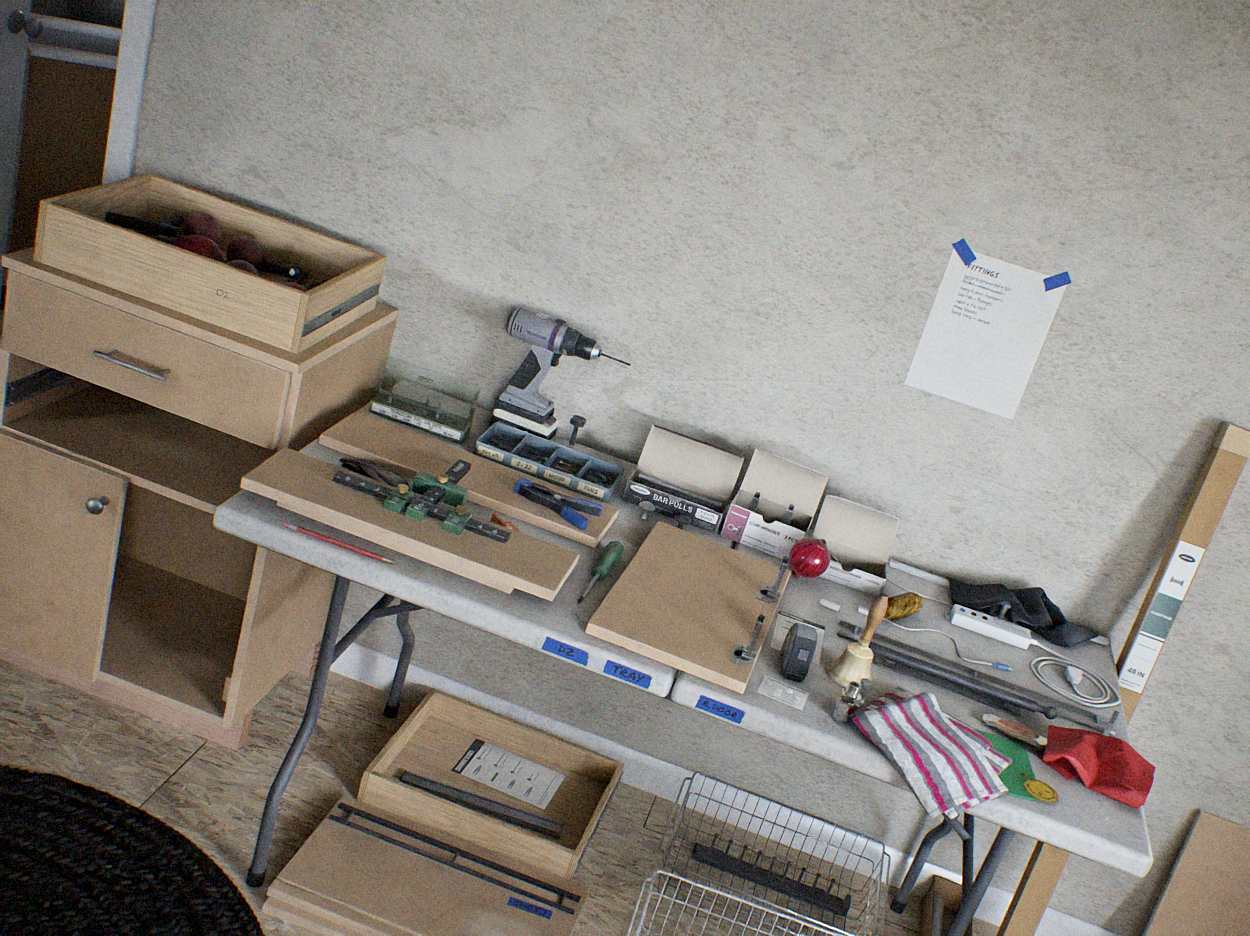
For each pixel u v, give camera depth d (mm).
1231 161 2401
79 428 2624
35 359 2460
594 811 2842
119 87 2729
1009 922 2745
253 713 2910
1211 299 2489
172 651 2833
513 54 2572
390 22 2594
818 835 3038
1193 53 2352
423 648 3078
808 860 3038
